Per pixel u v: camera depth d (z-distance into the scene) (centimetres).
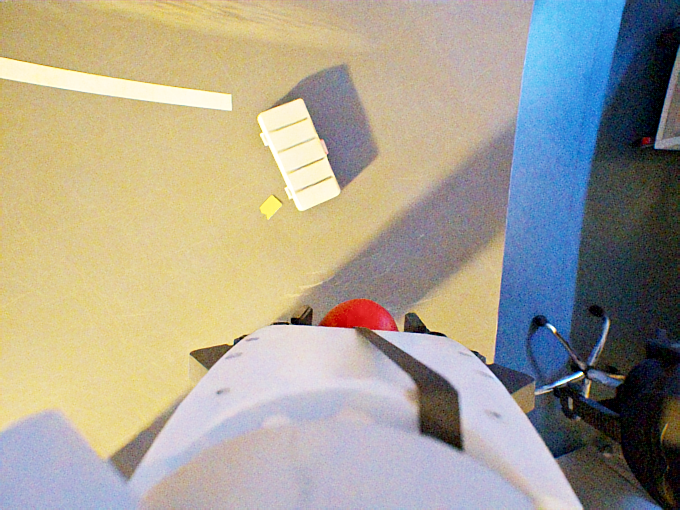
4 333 37.5
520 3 48.6
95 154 37.3
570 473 169.1
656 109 167.0
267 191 42.6
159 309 41.1
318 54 42.2
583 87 154.9
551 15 145.7
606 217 168.8
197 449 5.1
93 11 35.9
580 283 170.2
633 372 126.3
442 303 51.8
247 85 40.4
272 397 5.1
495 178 51.4
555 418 177.1
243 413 5.1
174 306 41.5
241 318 43.9
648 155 169.9
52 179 36.7
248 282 43.5
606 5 151.9
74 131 36.6
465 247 51.6
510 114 50.7
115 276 39.4
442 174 49.0
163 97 38.3
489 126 50.0
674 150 173.4
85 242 38.2
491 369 14.5
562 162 157.6
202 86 39.2
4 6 34.4
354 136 44.7
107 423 41.3
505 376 13.8
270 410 5.1
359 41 43.3
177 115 38.9
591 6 150.0
